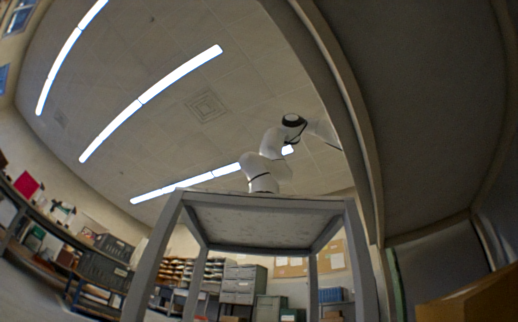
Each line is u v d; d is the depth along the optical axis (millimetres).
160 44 1940
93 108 2663
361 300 250
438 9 123
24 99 2301
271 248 727
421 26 164
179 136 3055
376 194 388
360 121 266
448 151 333
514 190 242
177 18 1679
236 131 2920
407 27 175
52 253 2456
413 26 170
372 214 535
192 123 2858
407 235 630
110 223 4743
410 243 696
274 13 200
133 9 1483
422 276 531
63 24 1314
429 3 122
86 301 795
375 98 281
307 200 470
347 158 382
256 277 2672
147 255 320
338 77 231
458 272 419
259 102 2544
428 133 311
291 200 465
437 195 456
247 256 3508
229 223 587
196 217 580
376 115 304
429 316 202
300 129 999
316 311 491
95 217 4367
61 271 1177
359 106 249
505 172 293
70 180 4018
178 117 2788
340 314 1649
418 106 274
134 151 3379
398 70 235
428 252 601
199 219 588
